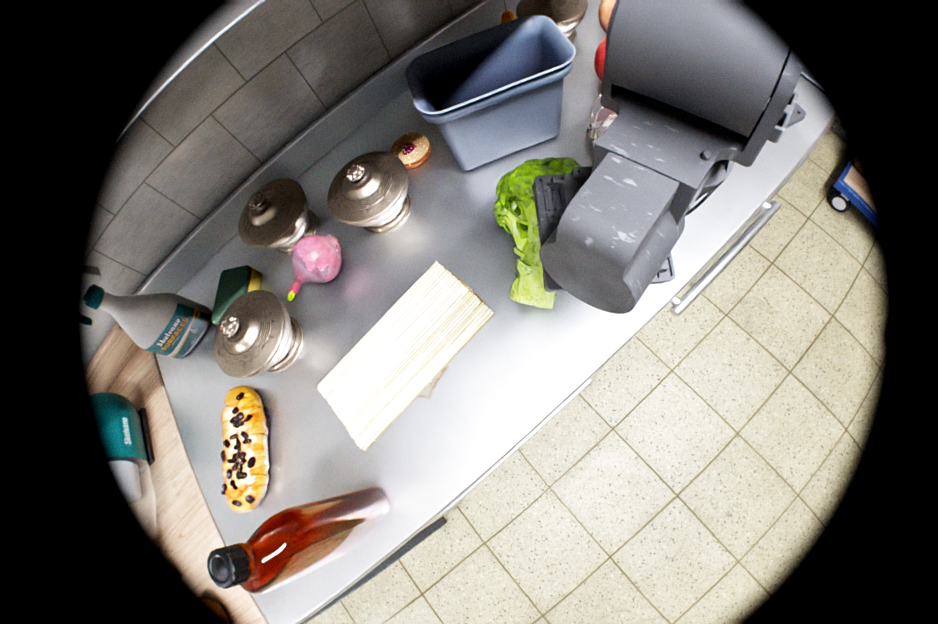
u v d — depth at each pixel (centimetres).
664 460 113.4
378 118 64.0
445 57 46.4
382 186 48.2
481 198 53.0
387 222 53.7
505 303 46.7
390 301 50.5
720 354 120.1
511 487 120.8
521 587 109.5
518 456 123.7
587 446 120.0
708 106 12.8
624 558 106.2
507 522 117.3
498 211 41.1
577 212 15.0
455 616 110.1
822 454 101.5
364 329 49.9
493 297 47.4
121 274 52.5
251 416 45.6
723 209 44.6
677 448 113.7
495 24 65.9
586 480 116.6
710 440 112.1
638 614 99.4
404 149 57.8
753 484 104.6
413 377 45.0
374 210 47.8
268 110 52.9
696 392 117.9
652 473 112.9
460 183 54.7
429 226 53.3
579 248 15.7
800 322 116.8
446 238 52.0
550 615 104.8
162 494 50.6
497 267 48.7
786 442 106.0
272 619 39.1
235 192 57.4
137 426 51.4
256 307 46.2
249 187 58.0
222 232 60.1
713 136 14.9
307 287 54.5
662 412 118.4
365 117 63.6
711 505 105.6
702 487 108.0
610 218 14.5
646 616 98.7
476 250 50.3
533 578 109.7
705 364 120.2
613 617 100.7
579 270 17.6
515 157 54.2
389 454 43.4
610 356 41.9
